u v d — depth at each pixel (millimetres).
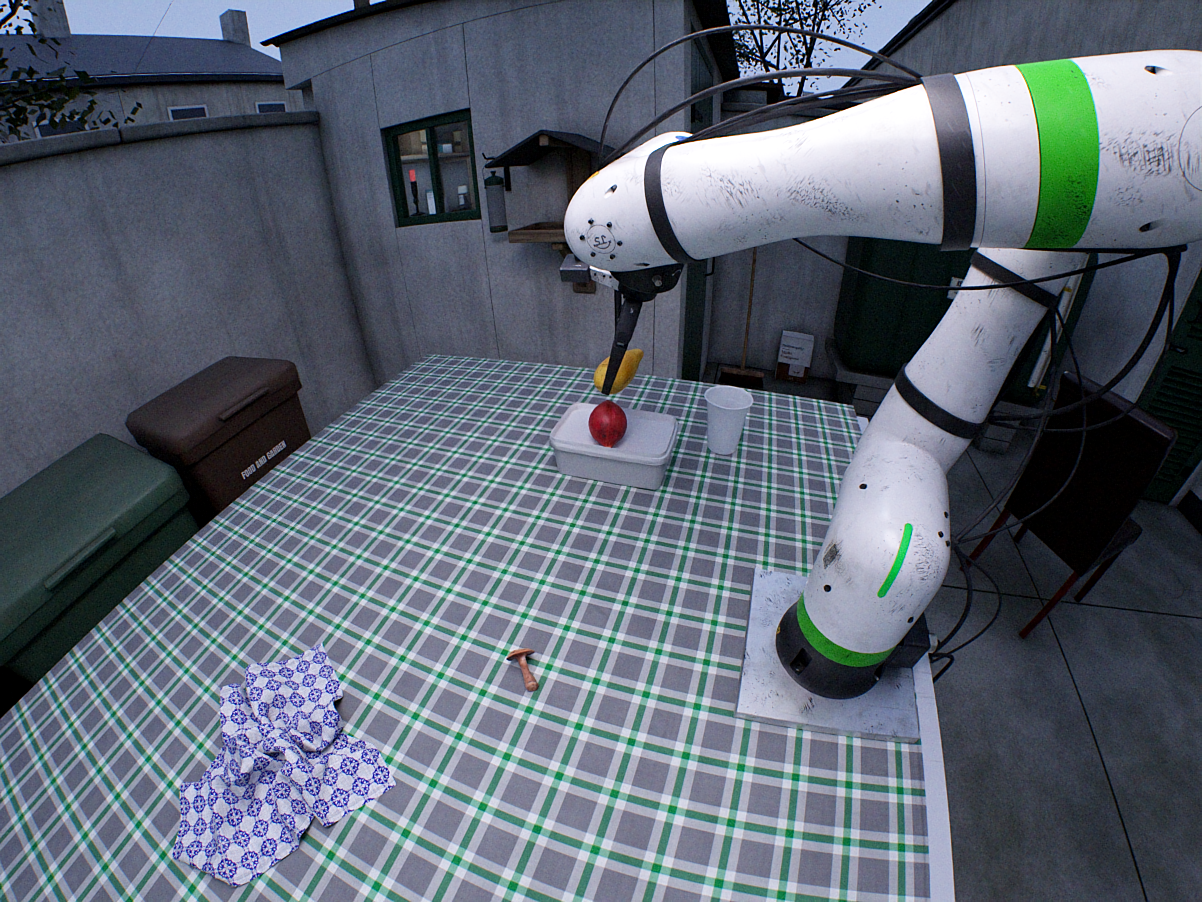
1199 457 1509
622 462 799
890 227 251
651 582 650
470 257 1793
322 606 613
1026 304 319
